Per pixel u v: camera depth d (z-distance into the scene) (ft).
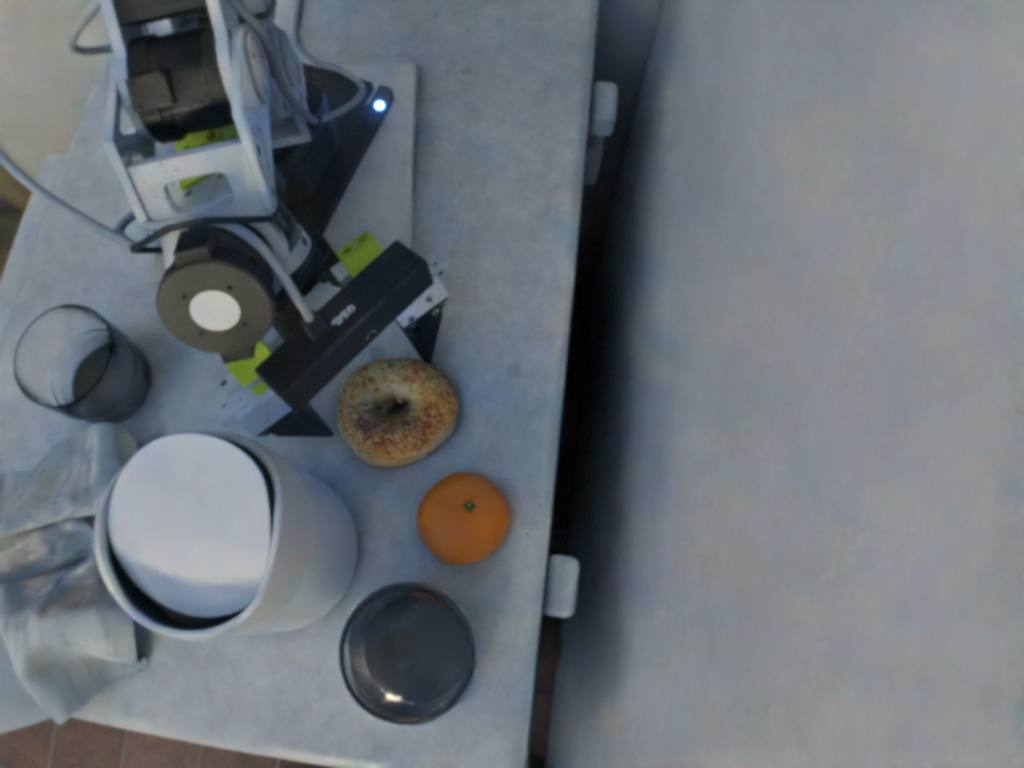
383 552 1.837
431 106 2.217
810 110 0.947
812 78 0.946
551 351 1.991
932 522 0.564
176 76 1.183
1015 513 0.458
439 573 1.823
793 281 0.967
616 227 3.609
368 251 1.674
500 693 1.743
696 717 1.182
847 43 0.826
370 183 2.078
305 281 1.517
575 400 4.849
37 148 4.124
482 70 2.258
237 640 1.771
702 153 1.658
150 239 1.185
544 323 2.014
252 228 1.295
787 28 1.070
